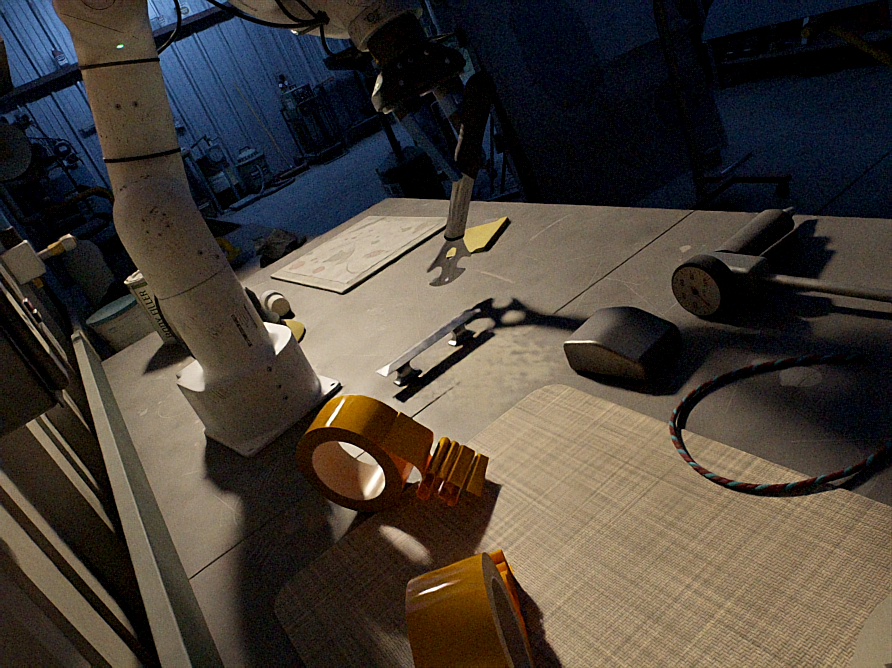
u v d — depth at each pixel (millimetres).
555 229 900
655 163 3157
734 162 3285
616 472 458
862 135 2975
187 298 653
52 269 2656
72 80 7683
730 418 463
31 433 559
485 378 637
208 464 707
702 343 551
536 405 563
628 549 398
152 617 407
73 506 578
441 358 707
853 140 2966
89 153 7892
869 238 586
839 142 3006
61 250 1154
